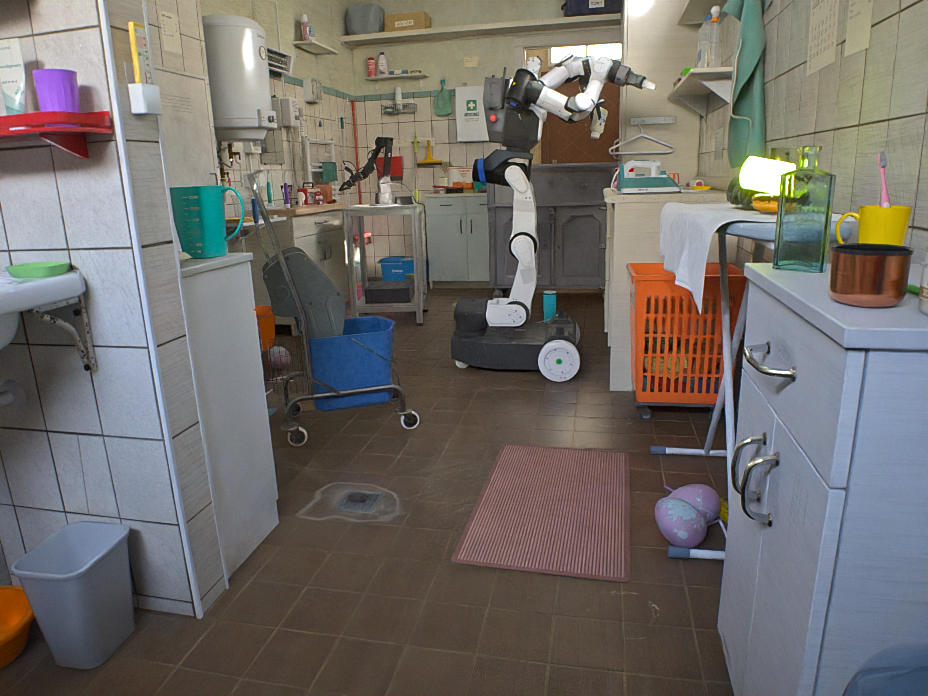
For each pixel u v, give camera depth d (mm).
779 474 848
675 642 1312
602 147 7189
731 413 1674
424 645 1333
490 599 1477
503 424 2520
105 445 1361
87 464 1385
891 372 620
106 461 1370
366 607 1459
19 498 1460
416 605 1462
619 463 2136
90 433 1361
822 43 1607
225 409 1557
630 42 3585
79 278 1228
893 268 664
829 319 657
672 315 2336
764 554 908
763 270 969
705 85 3011
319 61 4958
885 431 636
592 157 7239
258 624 1410
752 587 968
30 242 1264
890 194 1225
